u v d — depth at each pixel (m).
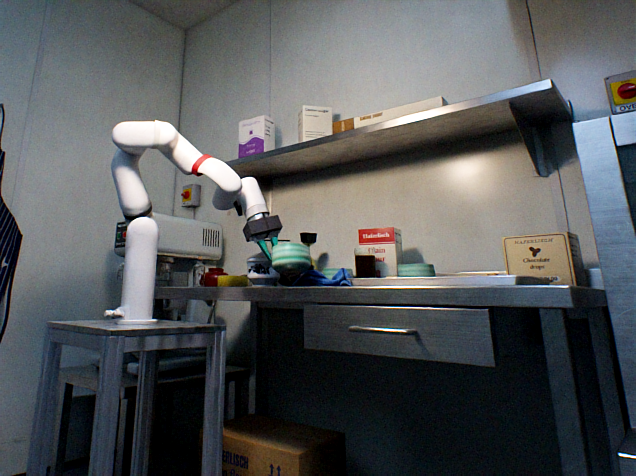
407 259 1.718
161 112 2.834
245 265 2.265
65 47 2.434
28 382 2.002
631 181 1.171
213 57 2.836
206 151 2.673
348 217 1.932
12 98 2.179
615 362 1.251
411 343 0.972
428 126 1.538
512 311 1.014
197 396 2.284
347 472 1.687
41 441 1.260
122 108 2.629
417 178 1.763
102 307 2.318
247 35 2.660
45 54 2.343
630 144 0.830
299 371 1.923
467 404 1.473
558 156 1.456
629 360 0.764
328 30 2.244
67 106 2.380
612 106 1.337
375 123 1.598
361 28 2.109
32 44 2.302
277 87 2.395
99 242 2.372
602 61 1.432
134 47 2.773
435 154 1.736
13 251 2.042
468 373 1.491
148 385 1.516
